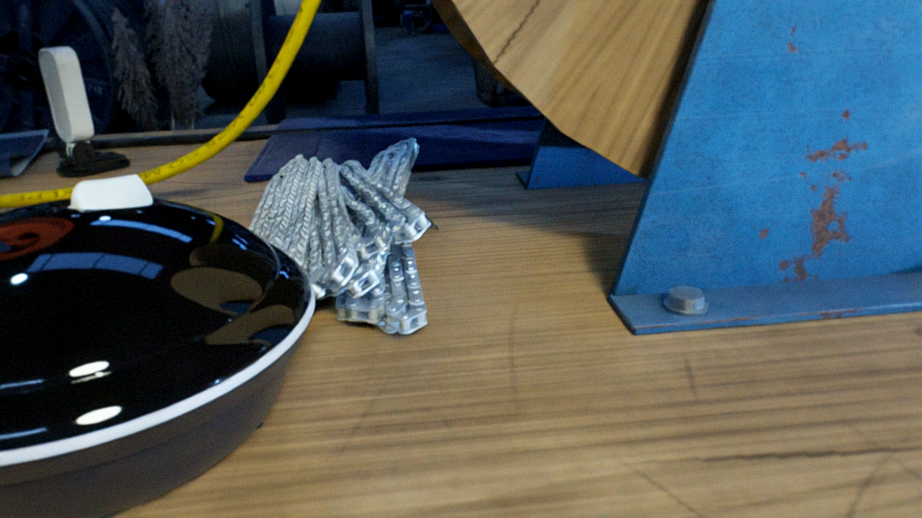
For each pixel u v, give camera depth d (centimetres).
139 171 52.4
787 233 28.0
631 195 42.2
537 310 28.1
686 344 25.1
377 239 26.6
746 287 28.5
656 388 22.6
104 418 14.9
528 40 26.3
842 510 17.2
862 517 17.0
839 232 28.2
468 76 763.9
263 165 50.8
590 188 43.9
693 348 24.9
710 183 26.9
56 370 15.0
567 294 29.5
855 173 27.4
